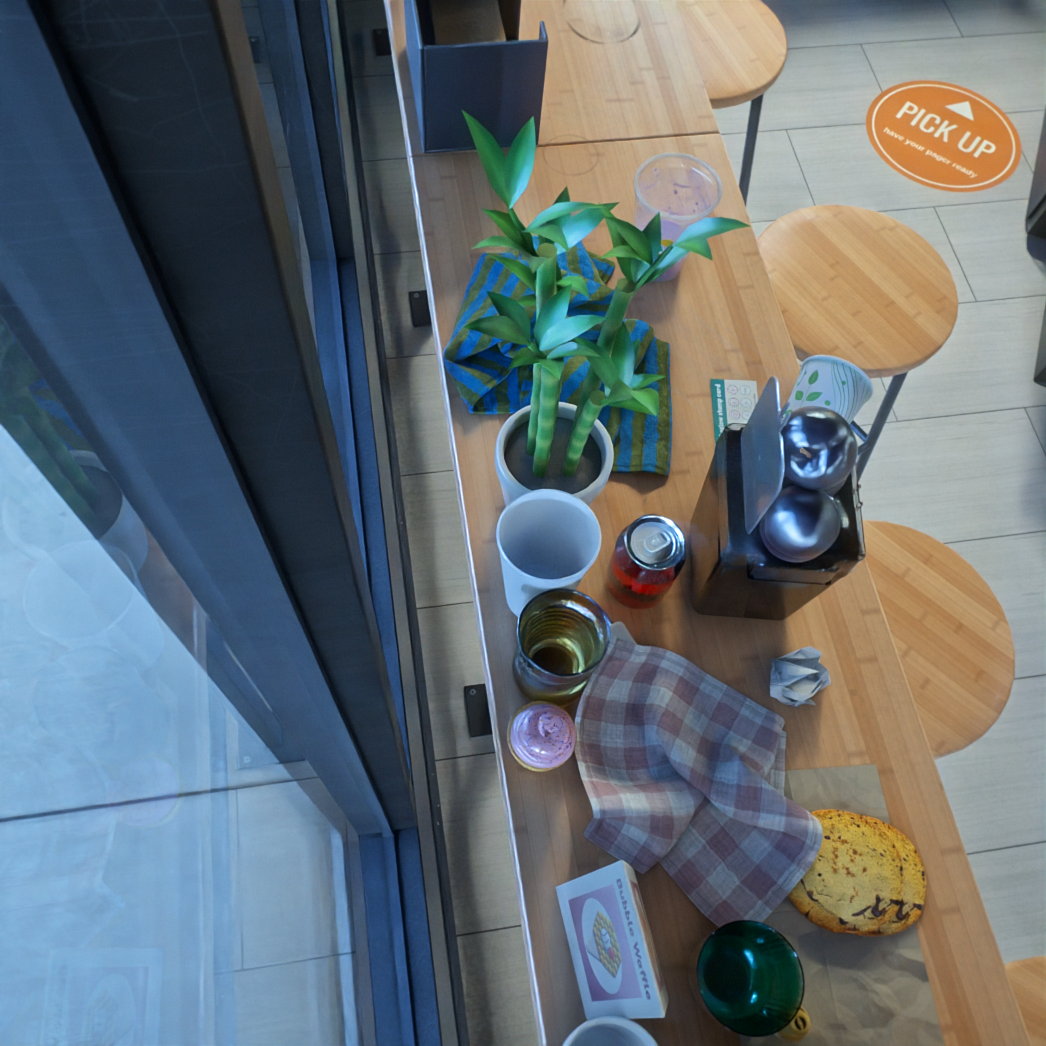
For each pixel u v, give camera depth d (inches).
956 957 32.03
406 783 42.16
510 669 35.64
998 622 48.98
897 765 34.74
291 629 21.41
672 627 36.65
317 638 23.14
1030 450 83.75
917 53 105.50
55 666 71.56
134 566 17.99
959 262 92.76
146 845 66.40
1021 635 76.17
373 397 69.18
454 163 46.52
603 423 39.46
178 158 9.60
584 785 32.83
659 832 32.25
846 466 27.73
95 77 8.65
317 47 55.72
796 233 59.62
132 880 65.38
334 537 18.14
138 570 18.17
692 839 33.22
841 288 57.95
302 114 59.41
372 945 51.77
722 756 33.86
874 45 105.76
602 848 32.97
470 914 65.42
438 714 71.30
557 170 46.62
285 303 11.87
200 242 10.69
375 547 61.94
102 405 12.67
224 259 10.99
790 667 35.07
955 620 48.83
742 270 44.43
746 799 32.40
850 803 34.04
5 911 64.19
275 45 54.85
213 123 9.28
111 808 67.44
